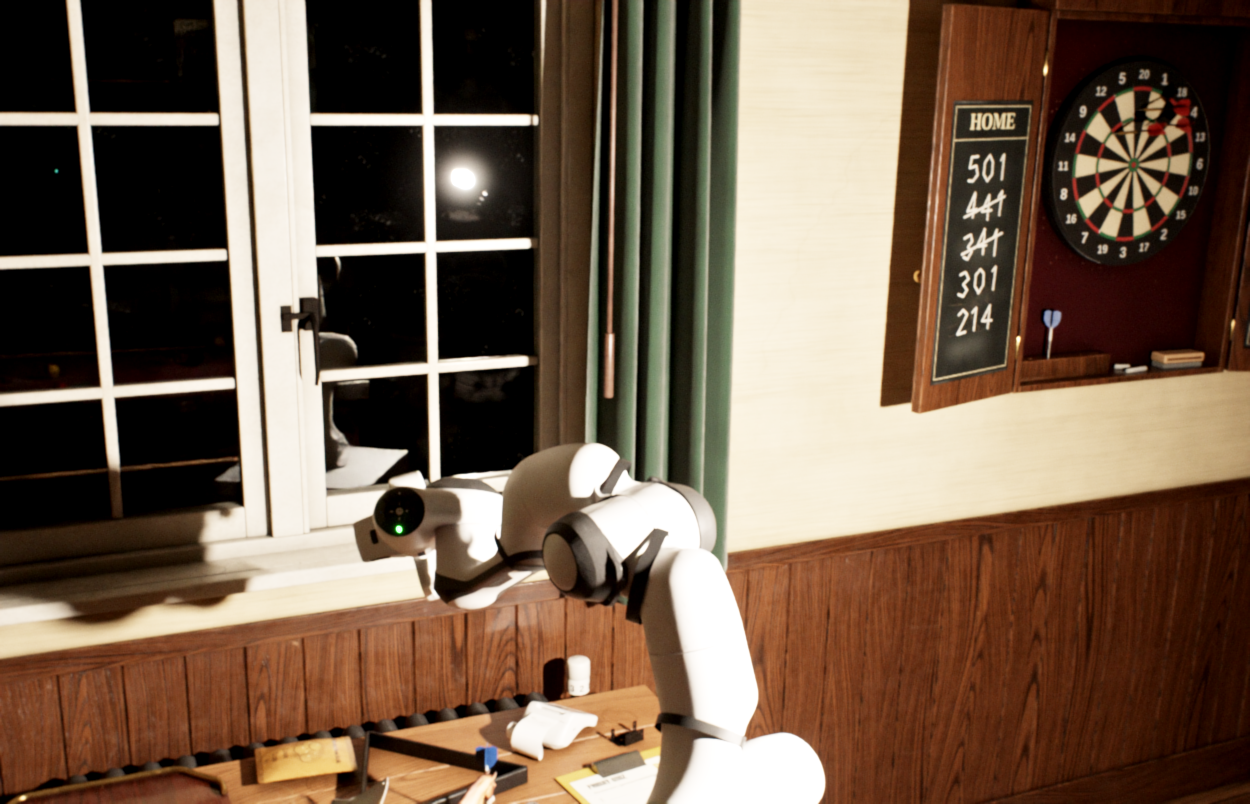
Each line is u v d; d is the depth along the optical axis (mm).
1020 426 3048
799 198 2656
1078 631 3297
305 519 2476
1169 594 3400
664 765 1465
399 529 1803
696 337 2490
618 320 2443
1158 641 3428
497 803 2169
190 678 2391
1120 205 2936
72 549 2336
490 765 2061
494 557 1740
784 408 2769
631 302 2410
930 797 3231
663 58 2322
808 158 2642
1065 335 3016
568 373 2622
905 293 2821
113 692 2339
